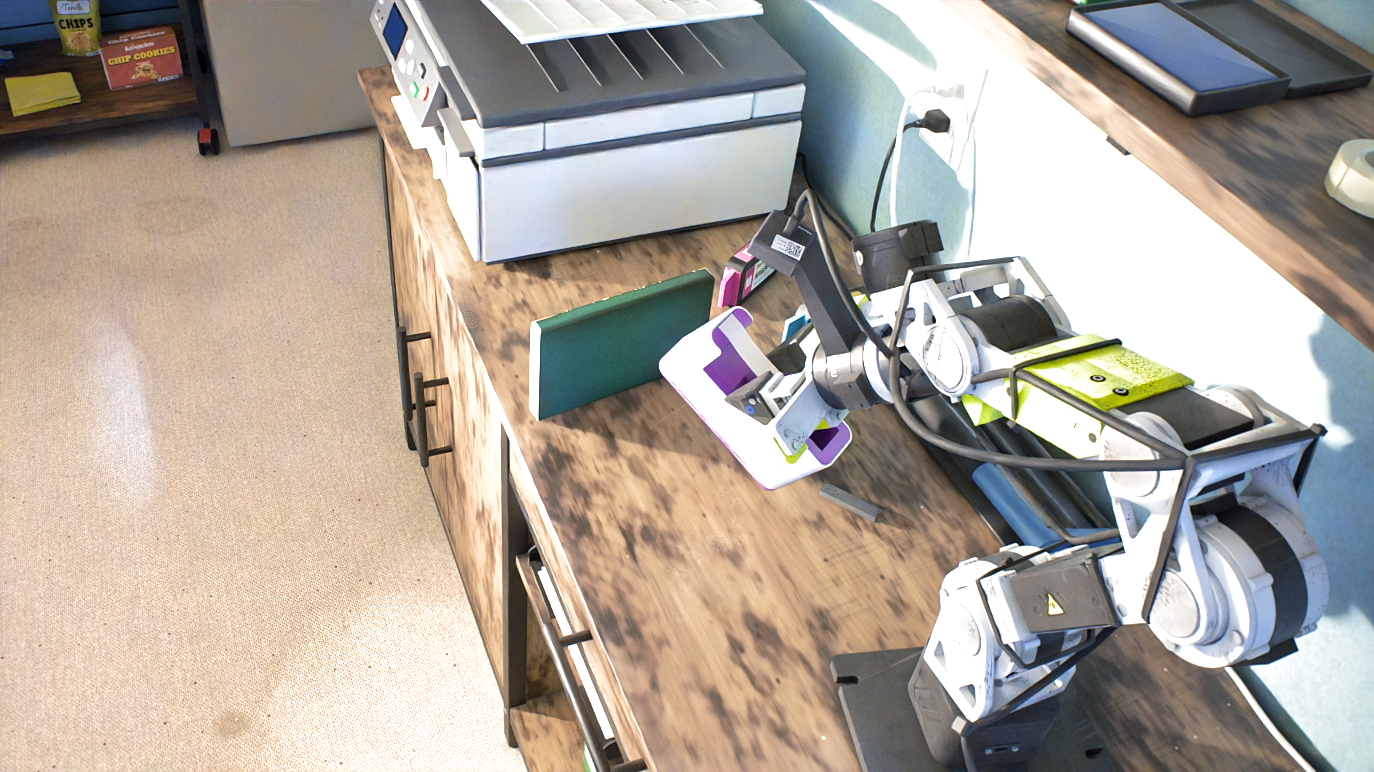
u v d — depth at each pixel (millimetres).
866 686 874
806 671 893
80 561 1850
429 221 1311
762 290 1239
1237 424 585
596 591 943
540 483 1027
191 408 2112
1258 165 597
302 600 1811
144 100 2641
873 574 965
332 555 1878
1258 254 568
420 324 1625
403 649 1752
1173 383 628
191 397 2133
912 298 736
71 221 2523
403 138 1438
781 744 847
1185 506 569
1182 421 593
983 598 742
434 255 1275
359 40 2606
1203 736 859
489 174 1165
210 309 2318
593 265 1261
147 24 2949
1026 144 1040
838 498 1017
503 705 1687
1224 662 575
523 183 1186
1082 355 666
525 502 1185
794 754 841
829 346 836
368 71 1560
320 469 2014
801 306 1140
